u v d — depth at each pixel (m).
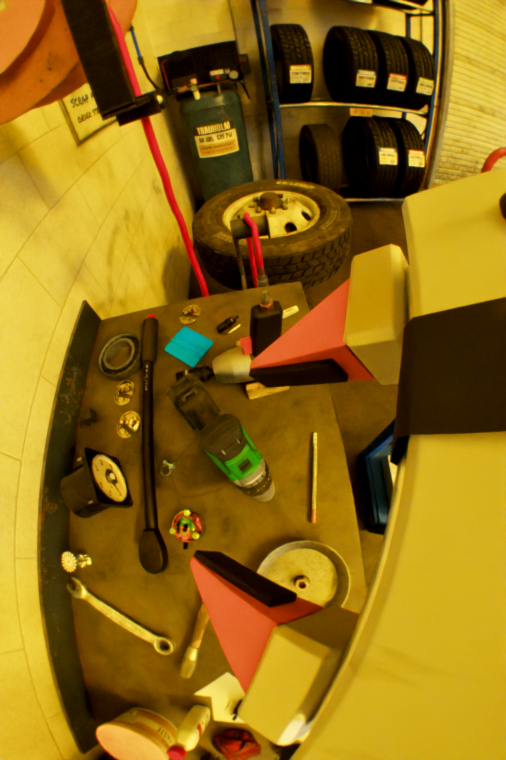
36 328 0.531
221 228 1.090
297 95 1.391
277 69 1.454
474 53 0.925
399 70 1.053
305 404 0.539
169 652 0.306
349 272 1.943
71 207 0.664
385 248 0.051
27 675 0.175
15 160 0.398
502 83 1.085
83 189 0.720
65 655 0.266
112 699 0.240
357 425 1.379
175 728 0.205
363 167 2.261
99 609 0.355
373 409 1.408
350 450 1.320
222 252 1.009
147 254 1.289
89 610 0.361
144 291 1.219
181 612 0.363
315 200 1.154
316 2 0.928
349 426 1.383
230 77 1.290
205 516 0.455
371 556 1.037
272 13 1.067
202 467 0.503
